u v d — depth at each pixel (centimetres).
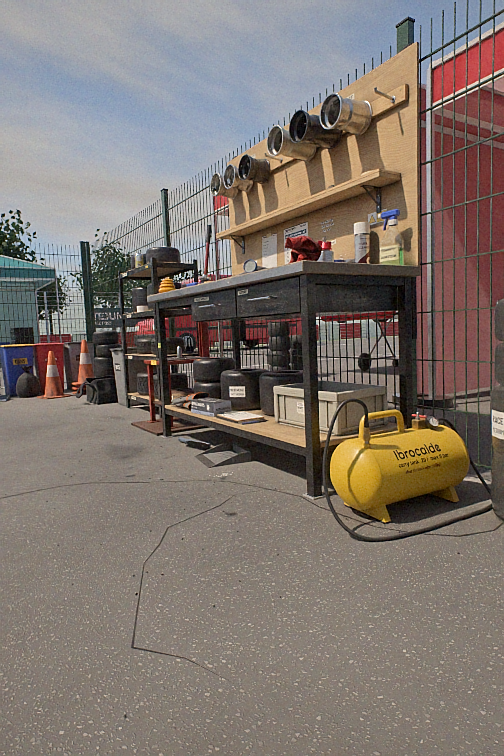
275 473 211.9
